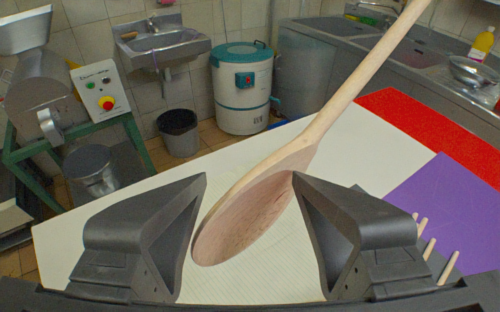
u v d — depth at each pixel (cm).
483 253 38.3
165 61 118.2
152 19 120.5
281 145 58.5
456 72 85.4
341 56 123.4
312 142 13.8
